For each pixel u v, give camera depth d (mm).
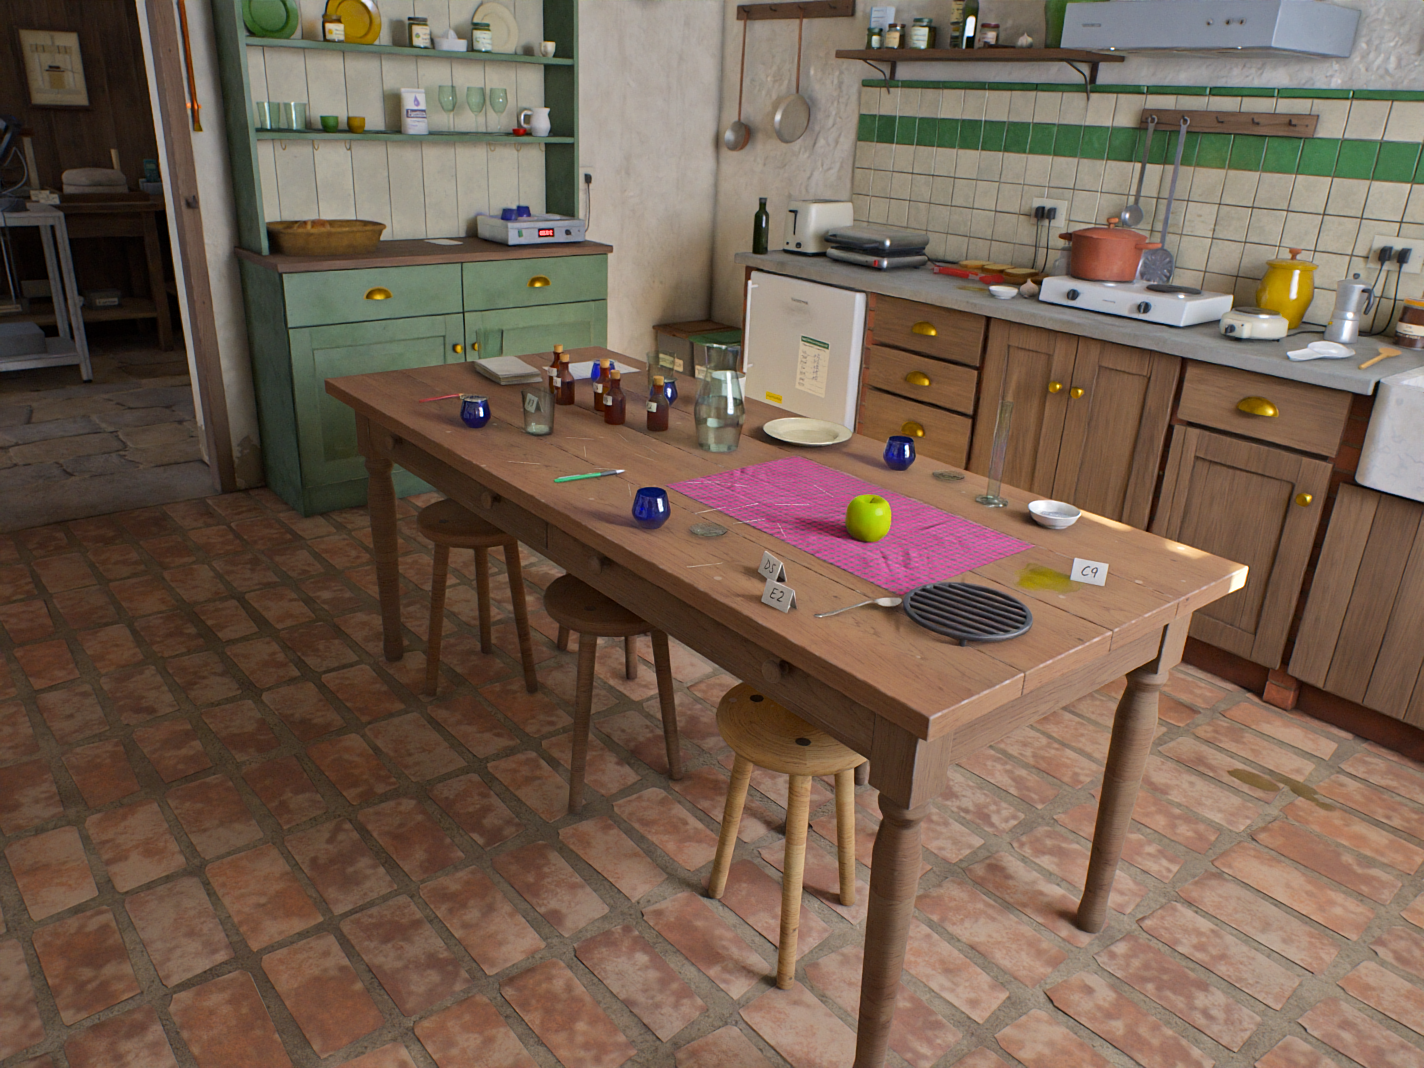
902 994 1871
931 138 3986
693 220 4962
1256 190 3148
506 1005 1814
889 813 1441
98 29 5791
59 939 1906
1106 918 2073
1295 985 1929
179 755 2438
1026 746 2620
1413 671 2544
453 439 2204
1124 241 3084
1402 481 2443
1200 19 2739
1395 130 2845
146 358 5837
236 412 3931
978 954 1970
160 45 3415
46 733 2502
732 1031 1780
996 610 1514
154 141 6124
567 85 4145
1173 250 3372
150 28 3451
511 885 2087
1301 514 2668
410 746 2510
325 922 1976
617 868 2144
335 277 3572
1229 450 2774
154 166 6067
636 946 1949
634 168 4673
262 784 2351
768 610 1523
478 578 2815
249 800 2301
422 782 2386
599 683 2821
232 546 3541
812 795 2398
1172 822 2361
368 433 2601
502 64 4131
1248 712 2817
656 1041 1758
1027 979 1916
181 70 3474
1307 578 2710
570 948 1942
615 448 2195
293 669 2817
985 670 1386
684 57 4655
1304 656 2736
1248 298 3226
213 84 3546
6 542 3494
